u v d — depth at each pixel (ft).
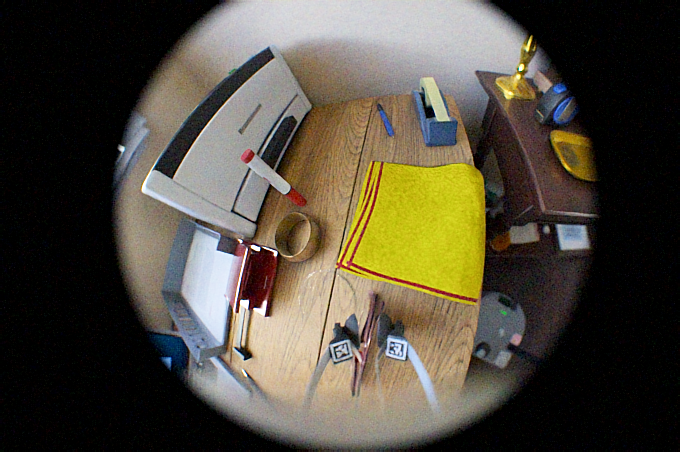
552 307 1.476
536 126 0.485
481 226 0.512
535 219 0.654
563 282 1.535
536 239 1.592
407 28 0.688
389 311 0.569
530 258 2.025
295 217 0.822
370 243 0.670
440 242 0.555
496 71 0.728
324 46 0.902
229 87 0.600
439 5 0.489
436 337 0.468
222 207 0.701
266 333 0.652
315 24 0.731
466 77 0.883
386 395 0.406
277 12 0.620
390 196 0.714
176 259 1.037
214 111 0.565
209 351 0.538
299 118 1.211
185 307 0.861
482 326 1.606
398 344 0.354
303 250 0.681
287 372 0.537
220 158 0.656
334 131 1.092
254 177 0.889
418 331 0.501
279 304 0.705
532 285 1.825
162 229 1.003
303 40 0.851
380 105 1.044
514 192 0.704
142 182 0.786
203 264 0.991
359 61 1.006
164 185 0.400
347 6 0.603
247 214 0.859
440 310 0.510
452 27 0.588
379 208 0.714
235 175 0.763
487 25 0.483
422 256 0.576
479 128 1.276
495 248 1.847
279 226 0.784
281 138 0.963
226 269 0.878
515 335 1.333
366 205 0.754
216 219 0.667
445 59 0.817
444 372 0.391
